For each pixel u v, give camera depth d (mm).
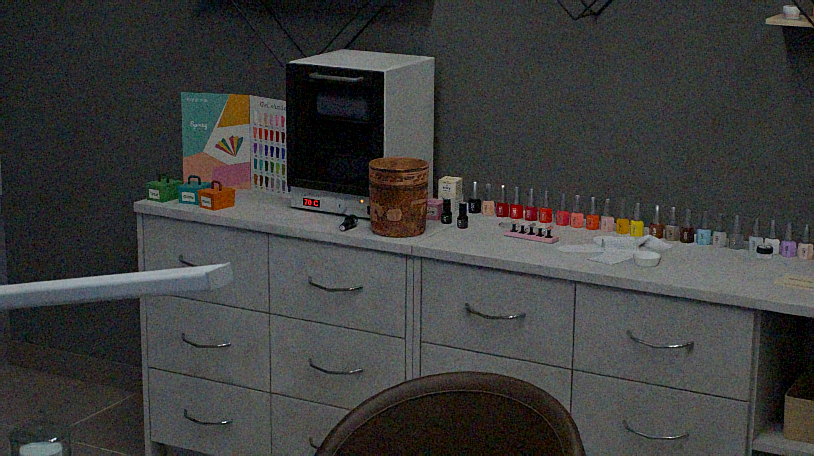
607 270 3500
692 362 3424
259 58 4338
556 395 3607
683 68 3754
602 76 3859
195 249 4023
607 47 3836
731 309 3353
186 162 4243
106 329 4835
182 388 4148
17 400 4751
